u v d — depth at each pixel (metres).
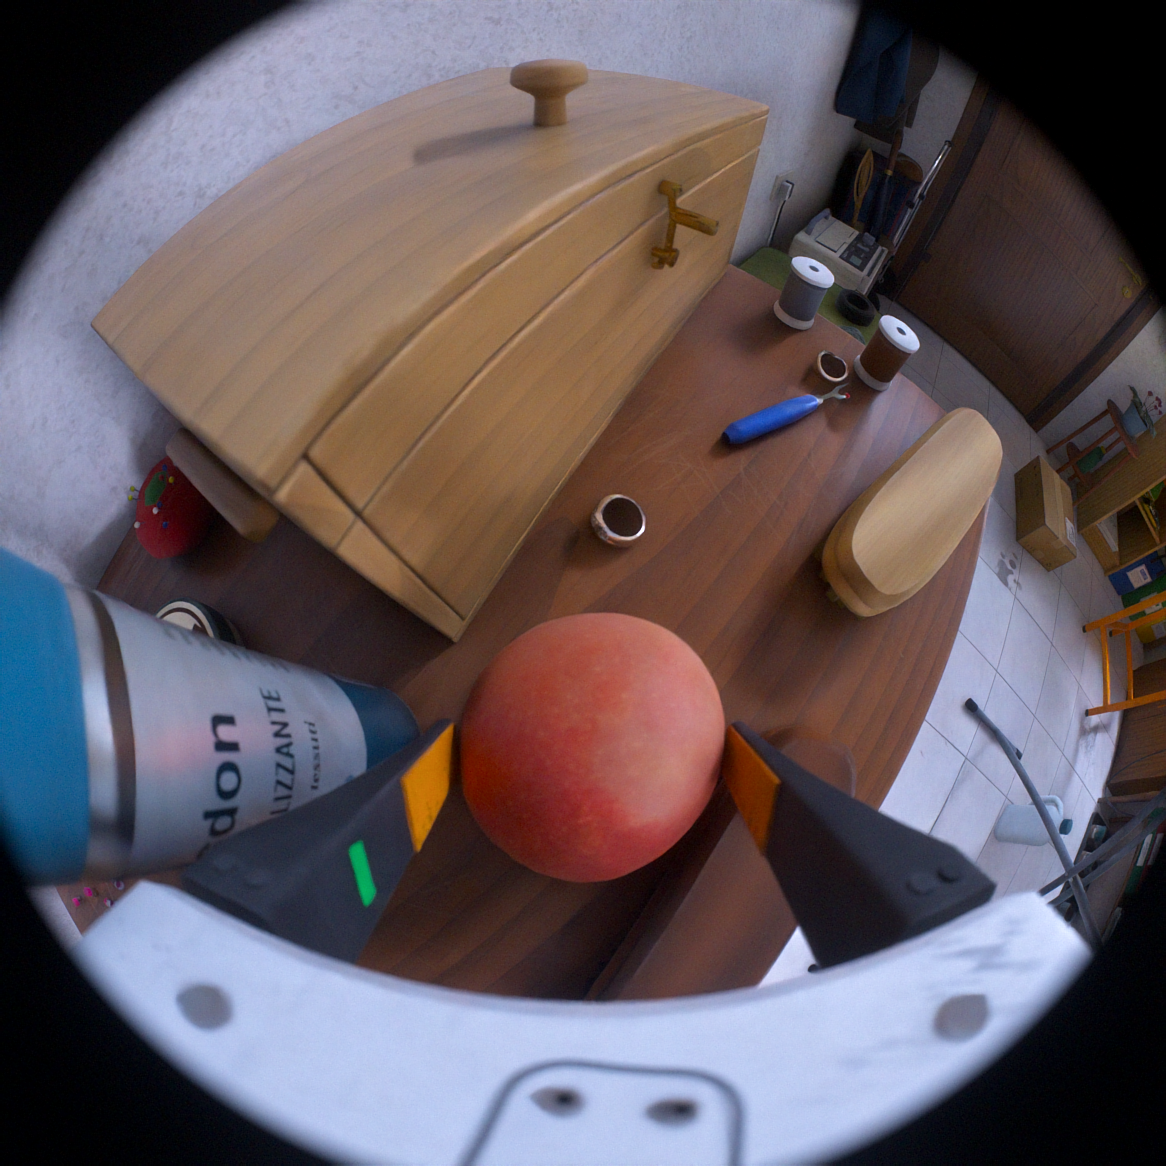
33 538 0.127
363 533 0.091
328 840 0.056
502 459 0.134
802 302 0.224
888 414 0.226
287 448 0.060
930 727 0.960
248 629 0.183
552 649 0.115
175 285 0.079
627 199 0.101
